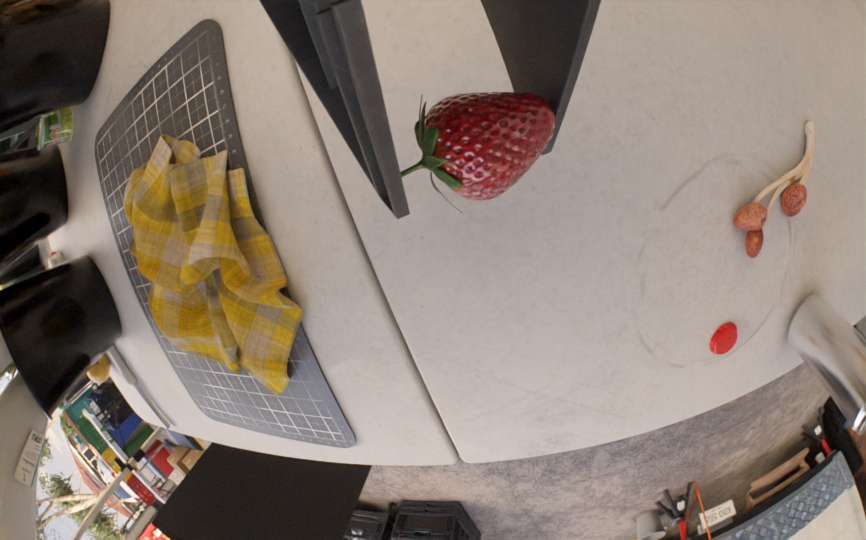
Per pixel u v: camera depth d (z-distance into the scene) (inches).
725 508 37.47
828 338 4.12
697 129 5.58
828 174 4.16
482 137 3.18
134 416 99.51
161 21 6.72
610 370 8.67
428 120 3.49
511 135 3.22
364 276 9.05
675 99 5.48
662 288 7.36
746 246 5.98
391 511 66.12
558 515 60.51
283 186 8.46
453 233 8.04
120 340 15.99
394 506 68.28
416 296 8.96
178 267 9.03
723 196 5.98
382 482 65.43
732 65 4.50
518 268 8.05
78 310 10.96
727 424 41.22
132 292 12.83
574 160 6.72
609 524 60.66
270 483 28.44
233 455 28.57
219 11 6.49
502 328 8.82
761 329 6.89
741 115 4.97
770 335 6.84
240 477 26.96
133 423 97.37
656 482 50.76
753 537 24.72
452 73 6.51
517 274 8.11
